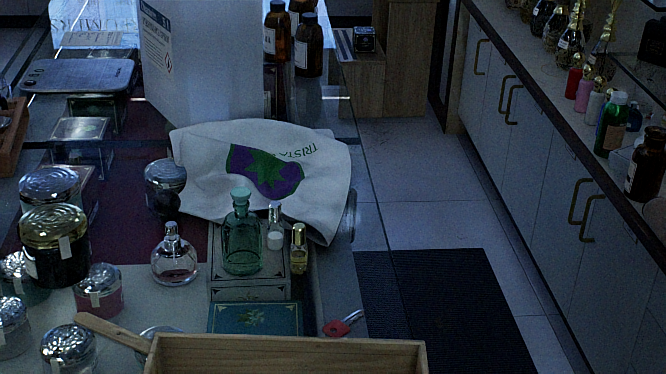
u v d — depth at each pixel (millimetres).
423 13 2971
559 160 2017
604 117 1708
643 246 1584
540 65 2214
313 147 1057
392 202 2621
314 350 679
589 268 1846
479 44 2603
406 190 2692
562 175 1999
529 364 1973
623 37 2234
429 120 3173
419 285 2234
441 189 2707
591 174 1722
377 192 2673
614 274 1717
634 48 2170
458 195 2676
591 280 1836
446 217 2554
